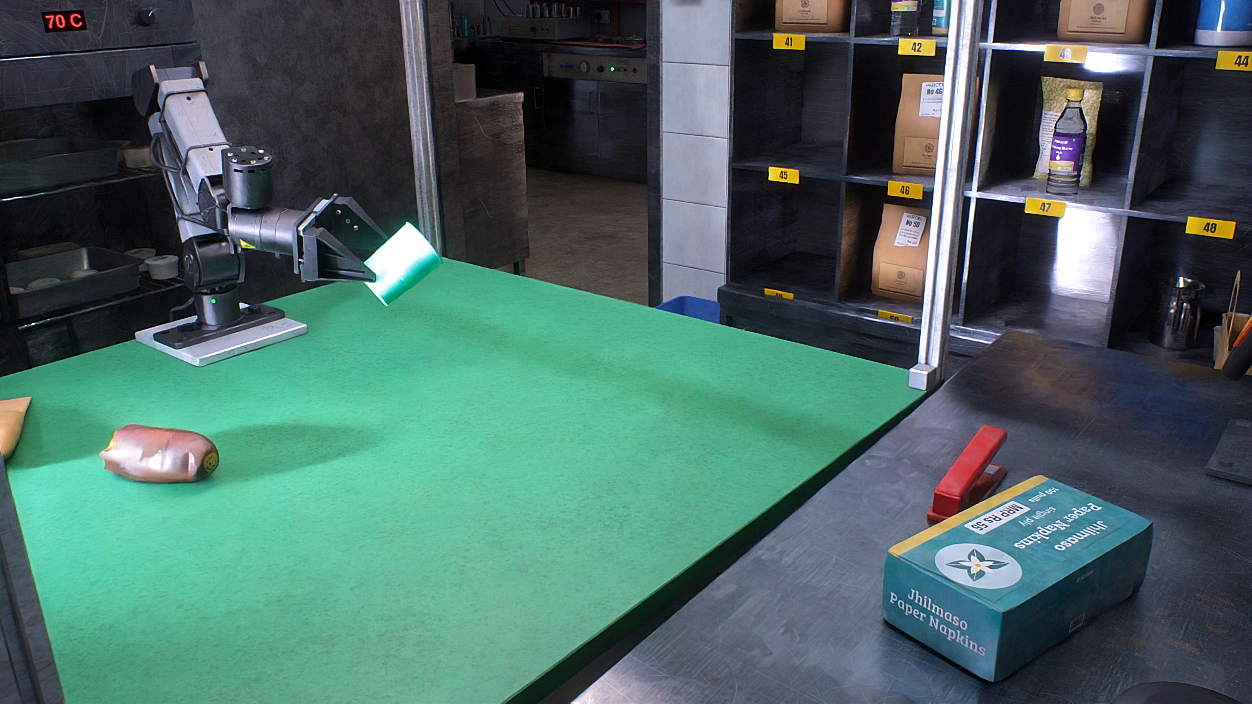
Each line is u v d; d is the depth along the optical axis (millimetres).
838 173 2410
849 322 2451
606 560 1040
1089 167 2228
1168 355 2143
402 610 965
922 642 767
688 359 1549
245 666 891
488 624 943
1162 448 1063
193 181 1492
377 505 1149
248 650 912
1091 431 1102
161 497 1172
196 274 1572
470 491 1176
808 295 2543
